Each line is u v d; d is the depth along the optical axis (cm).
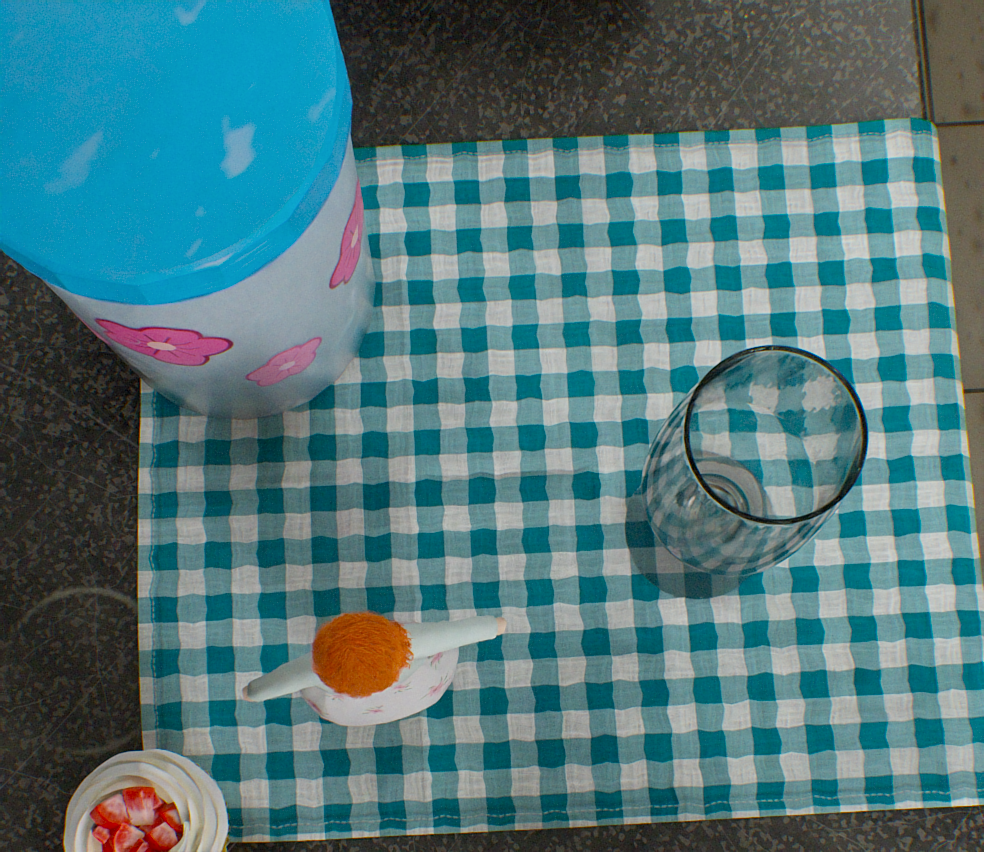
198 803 56.5
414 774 60.9
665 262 64.1
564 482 62.7
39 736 61.3
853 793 60.7
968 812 60.7
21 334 63.8
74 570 62.3
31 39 44.2
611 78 65.5
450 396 63.3
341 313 56.7
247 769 60.9
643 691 61.4
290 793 60.8
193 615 61.9
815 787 60.8
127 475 62.9
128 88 43.9
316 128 43.8
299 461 62.9
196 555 62.3
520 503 62.6
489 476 62.7
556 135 65.1
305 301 51.6
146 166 43.6
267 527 62.5
